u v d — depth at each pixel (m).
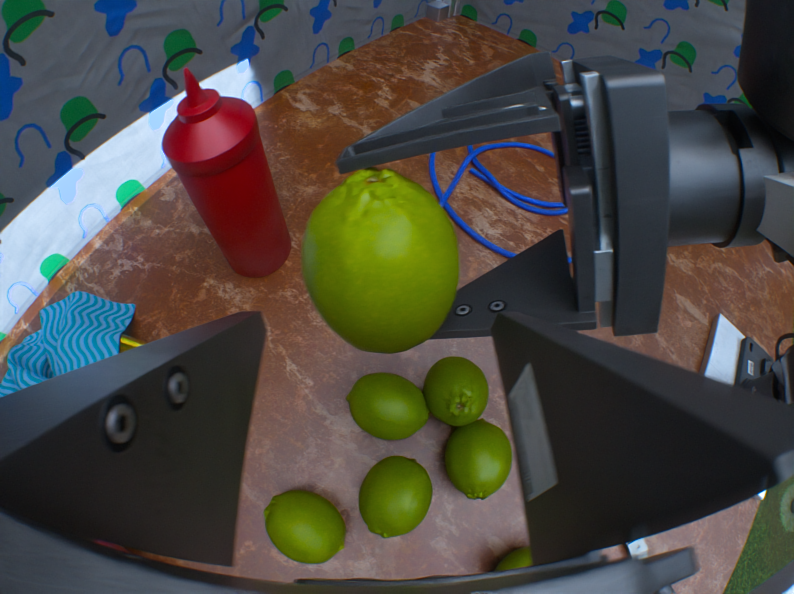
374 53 0.621
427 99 0.562
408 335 0.127
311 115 0.532
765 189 0.090
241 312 0.110
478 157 0.509
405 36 0.658
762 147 0.087
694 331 0.411
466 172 0.495
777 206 0.087
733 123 0.099
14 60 0.199
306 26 0.501
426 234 0.115
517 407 0.096
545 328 0.089
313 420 0.349
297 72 0.559
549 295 0.153
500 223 0.461
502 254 0.436
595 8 0.527
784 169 0.086
